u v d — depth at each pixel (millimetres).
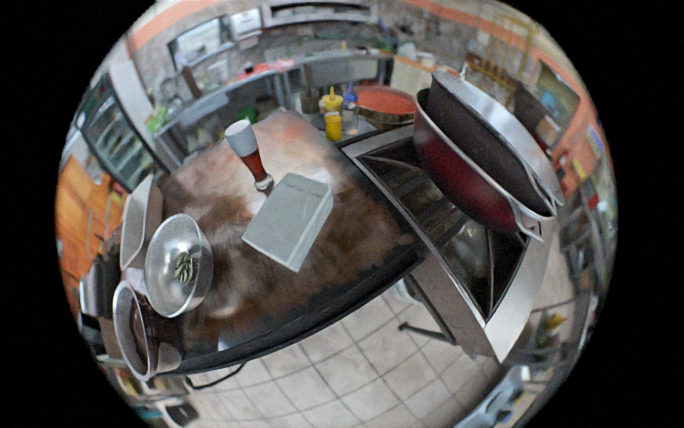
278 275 306
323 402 702
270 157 460
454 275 338
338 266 314
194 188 423
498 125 443
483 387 550
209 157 490
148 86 614
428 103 368
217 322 253
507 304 276
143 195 353
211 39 1979
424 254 403
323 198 300
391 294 1080
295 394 730
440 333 540
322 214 326
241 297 282
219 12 487
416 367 805
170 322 210
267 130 534
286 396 716
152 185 341
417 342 901
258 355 275
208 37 1861
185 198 406
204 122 1491
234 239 341
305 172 425
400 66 1423
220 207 383
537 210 211
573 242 706
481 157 253
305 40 1303
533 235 176
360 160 514
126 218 269
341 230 348
